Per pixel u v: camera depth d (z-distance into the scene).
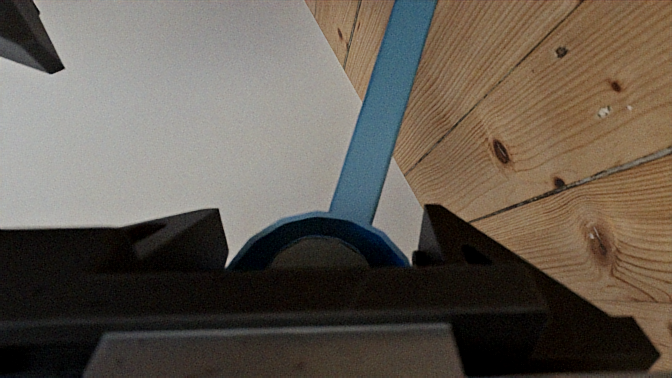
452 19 0.183
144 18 0.324
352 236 0.116
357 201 0.101
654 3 0.107
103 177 0.288
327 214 0.098
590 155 0.147
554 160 0.164
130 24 0.321
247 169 0.304
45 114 0.293
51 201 0.279
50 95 0.297
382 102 0.106
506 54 0.162
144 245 0.068
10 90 0.294
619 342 0.069
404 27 0.110
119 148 0.295
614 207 0.148
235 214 0.294
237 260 0.095
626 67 0.121
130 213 0.284
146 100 0.307
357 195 0.101
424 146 0.265
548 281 0.081
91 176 0.287
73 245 0.053
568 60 0.138
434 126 0.241
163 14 0.327
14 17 0.095
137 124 0.301
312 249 0.125
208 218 0.093
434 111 0.233
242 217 0.295
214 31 0.330
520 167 0.186
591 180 0.152
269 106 0.320
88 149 0.291
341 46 0.319
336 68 0.337
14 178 0.279
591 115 0.139
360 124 0.104
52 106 0.295
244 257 0.097
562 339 0.070
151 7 0.327
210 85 0.317
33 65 0.107
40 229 0.055
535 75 0.154
